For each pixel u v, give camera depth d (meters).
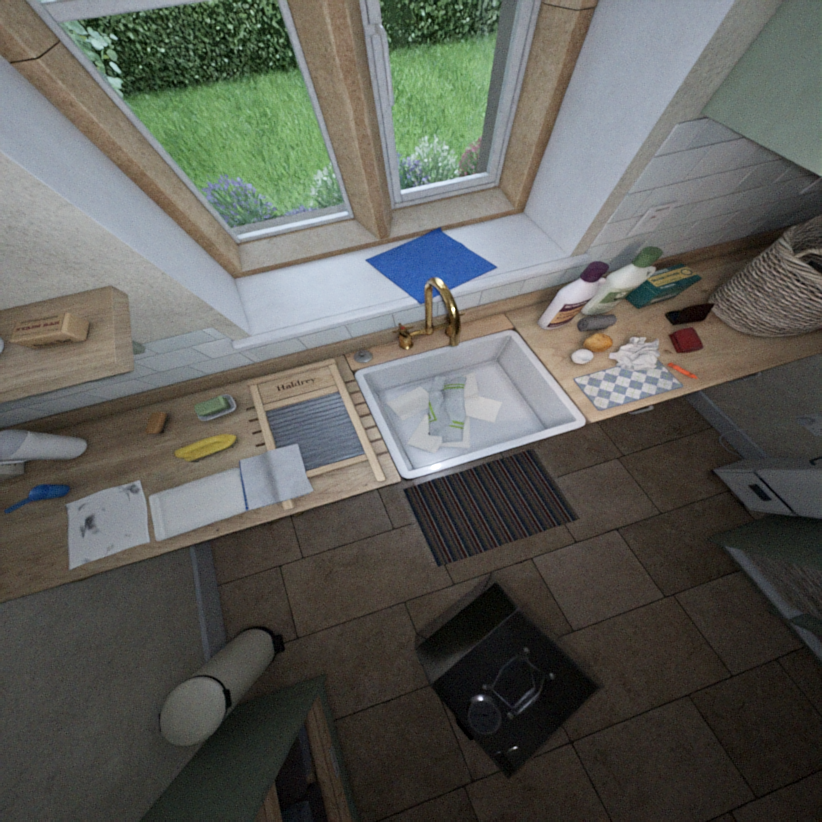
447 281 0.764
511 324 0.951
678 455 1.621
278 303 0.755
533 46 0.553
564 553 1.443
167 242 0.541
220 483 0.765
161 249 0.508
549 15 0.508
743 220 0.868
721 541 1.376
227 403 0.833
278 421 0.819
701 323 0.927
